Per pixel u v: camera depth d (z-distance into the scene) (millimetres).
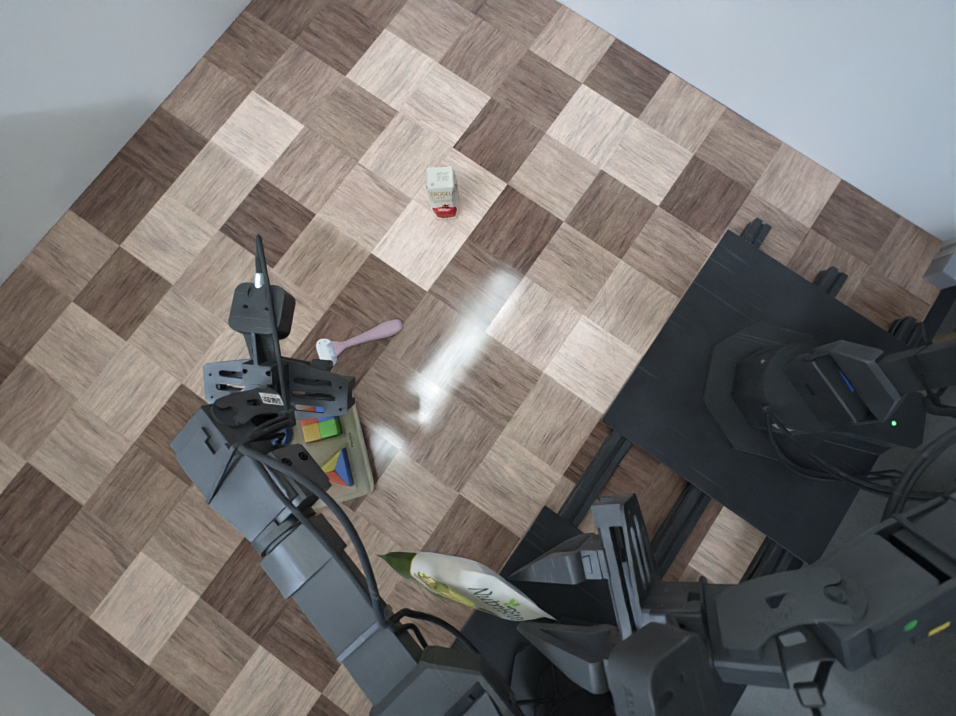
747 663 237
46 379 692
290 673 640
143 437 682
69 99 641
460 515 671
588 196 739
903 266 728
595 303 715
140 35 669
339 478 642
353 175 740
